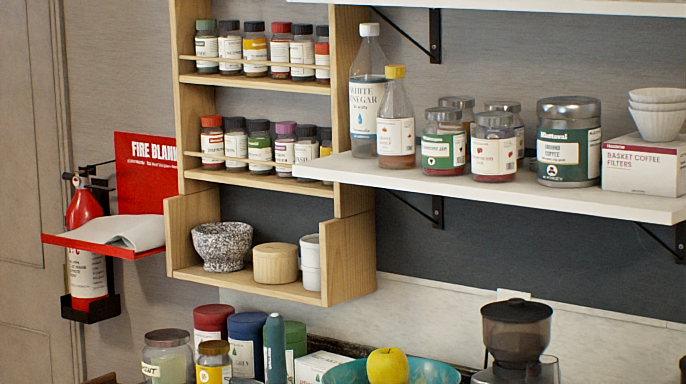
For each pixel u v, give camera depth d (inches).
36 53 144.49
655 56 104.38
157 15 133.46
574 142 100.66
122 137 138.75
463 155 106.56
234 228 130.75
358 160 113.26
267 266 123.88
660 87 104.57
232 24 124.58
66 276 146.87
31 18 144.04
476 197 102.84
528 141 111.98
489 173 103.58
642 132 99.43
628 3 93.22
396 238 121.30
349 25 117.15
